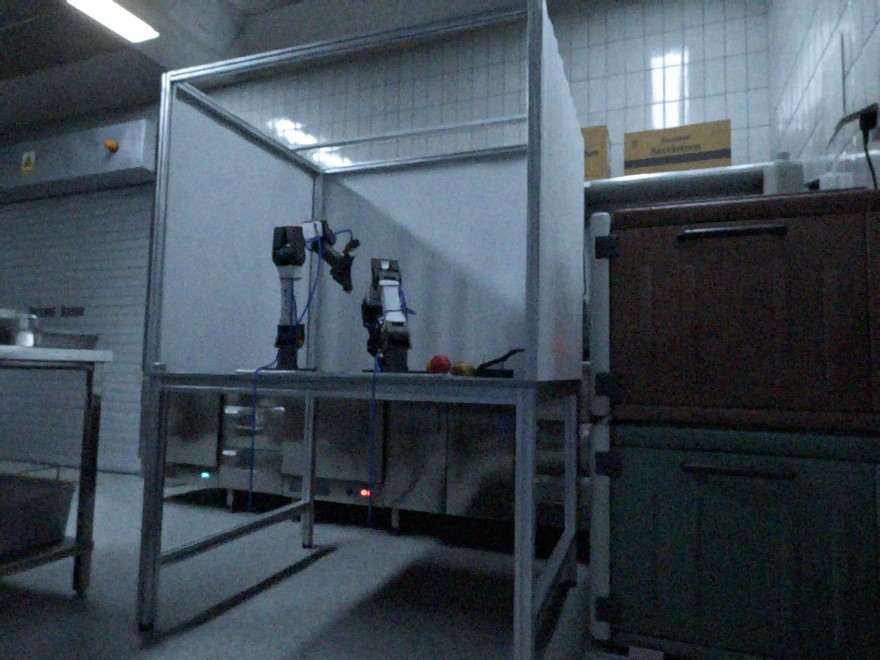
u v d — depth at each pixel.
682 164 2.811
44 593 2.077
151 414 1.850
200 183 2.106
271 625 1.854
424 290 2.617
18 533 1.930
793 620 1.259
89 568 2.061
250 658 1.641
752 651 1.286
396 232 2.690
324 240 2.054
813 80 2.071
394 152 3.771
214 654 1.660
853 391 1.254
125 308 4.503
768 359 1.320
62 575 2.257
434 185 2.639
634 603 1.384
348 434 2.929
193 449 3.297
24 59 4.559
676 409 1.384
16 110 5.122
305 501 2.649
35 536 1.984
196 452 3.287
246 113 4.268
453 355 2.541
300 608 1.989
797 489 1.278
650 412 1.405
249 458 3.175
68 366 2.004
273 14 3.887
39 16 3.998
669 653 1.348
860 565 1.225
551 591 1.685
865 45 1.531
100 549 2.583
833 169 1.835
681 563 1.353
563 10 3.391
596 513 1.433
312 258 2.786
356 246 2.071
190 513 3.244
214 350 2.166
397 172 2.712
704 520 1.342
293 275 1.808
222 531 2.153
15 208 5.116
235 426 3.229
